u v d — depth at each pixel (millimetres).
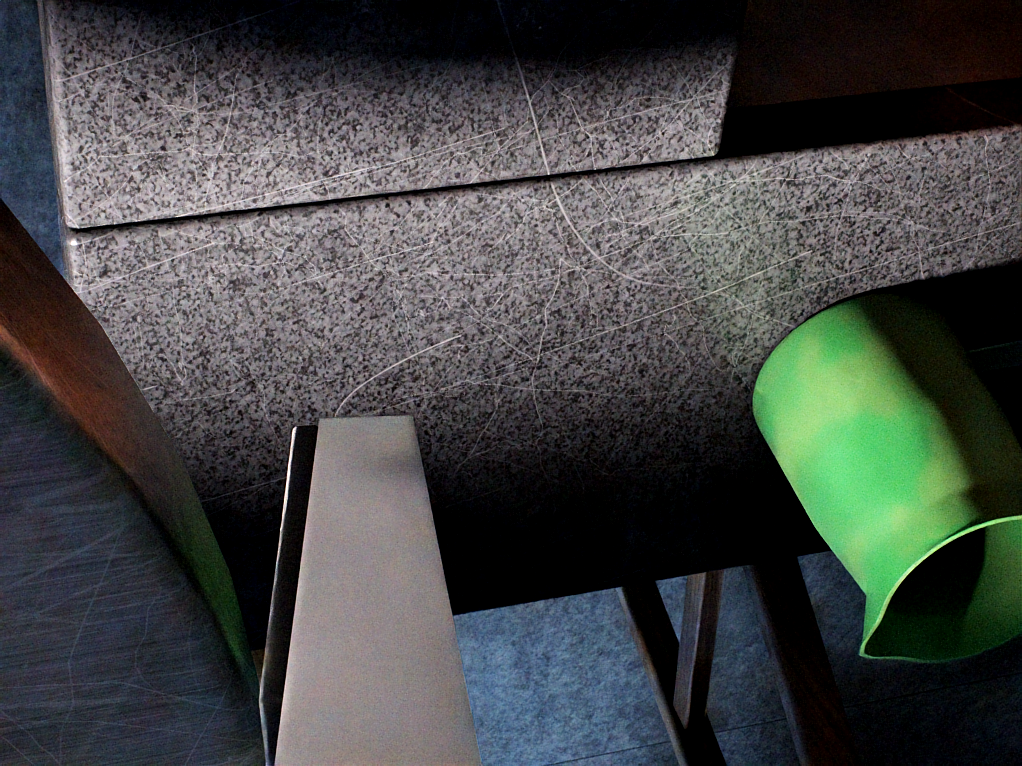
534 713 2116
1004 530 1126
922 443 1057
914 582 1133
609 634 2057
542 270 1051
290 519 136
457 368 1083
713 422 1175
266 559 1145
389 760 109
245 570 1146
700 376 1144
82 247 954
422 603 123
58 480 288
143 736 334
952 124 1078
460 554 1192
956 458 1049
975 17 1185
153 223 962
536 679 2075
